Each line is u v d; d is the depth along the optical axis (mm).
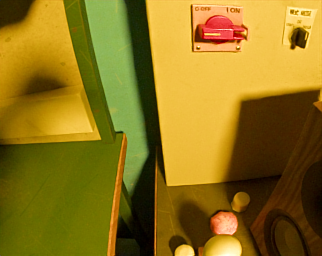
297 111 329
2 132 446
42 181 433
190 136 367
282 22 227
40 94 401
